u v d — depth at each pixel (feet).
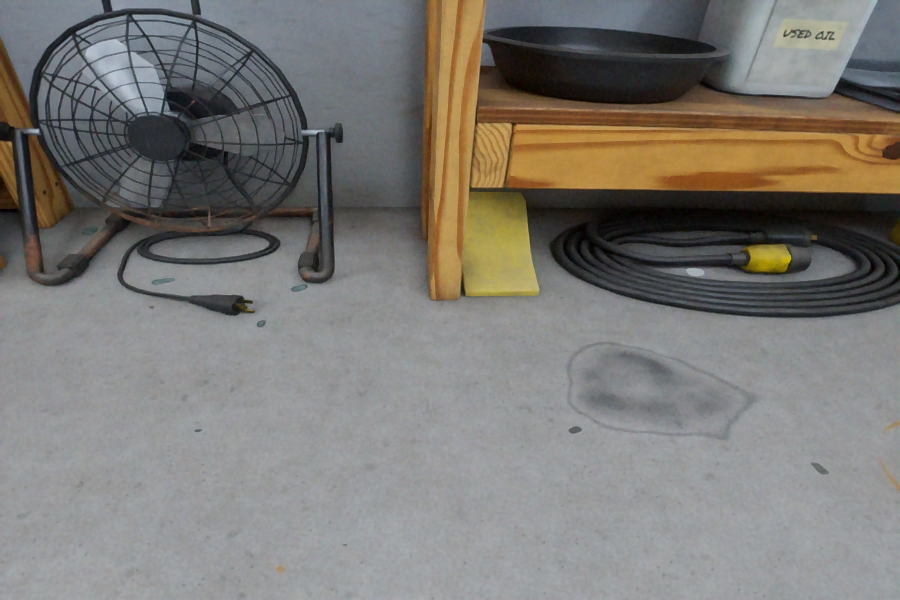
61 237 2.789
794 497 1.578
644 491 1.581
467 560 1.376
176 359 2.001
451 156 1.948
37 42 2.505
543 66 1.896
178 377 1.918
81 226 2.906
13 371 1.902
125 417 1.743
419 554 1.385
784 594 1.322
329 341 2.133
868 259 2.901
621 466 1.658
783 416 1.871
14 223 2.908
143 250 2.703
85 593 1.253
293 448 1.667
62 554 1.333
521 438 1.741
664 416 1.851
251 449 1.655
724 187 2.129
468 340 2.176
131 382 1.884
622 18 2.651
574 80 1.882
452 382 1.958
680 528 1.478
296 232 2.941
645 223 3.131
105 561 1.324
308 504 1.498
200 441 1.673
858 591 1.332
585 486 1.589
